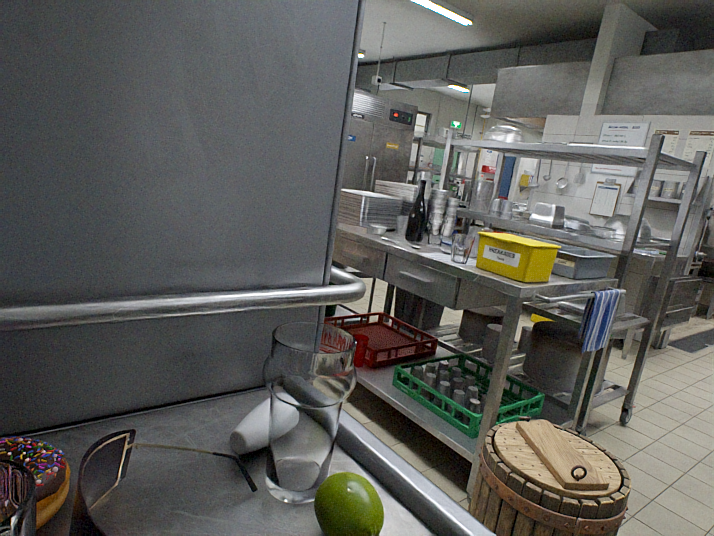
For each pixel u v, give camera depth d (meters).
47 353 0.487
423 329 3.142
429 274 1.944
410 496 0.462
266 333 0.643
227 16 0.509
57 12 0.421
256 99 0.551
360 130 5.407
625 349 3.760
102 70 0.453
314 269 0.665
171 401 0.584
